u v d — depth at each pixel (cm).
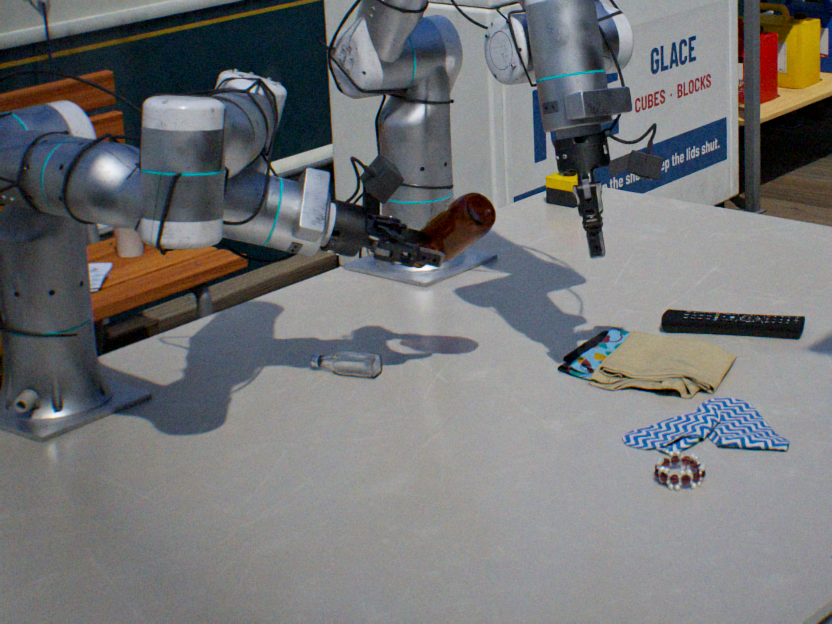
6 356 263.9
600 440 252.5
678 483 238.6
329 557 221.2
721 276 319.1
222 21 560.0
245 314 306.2
